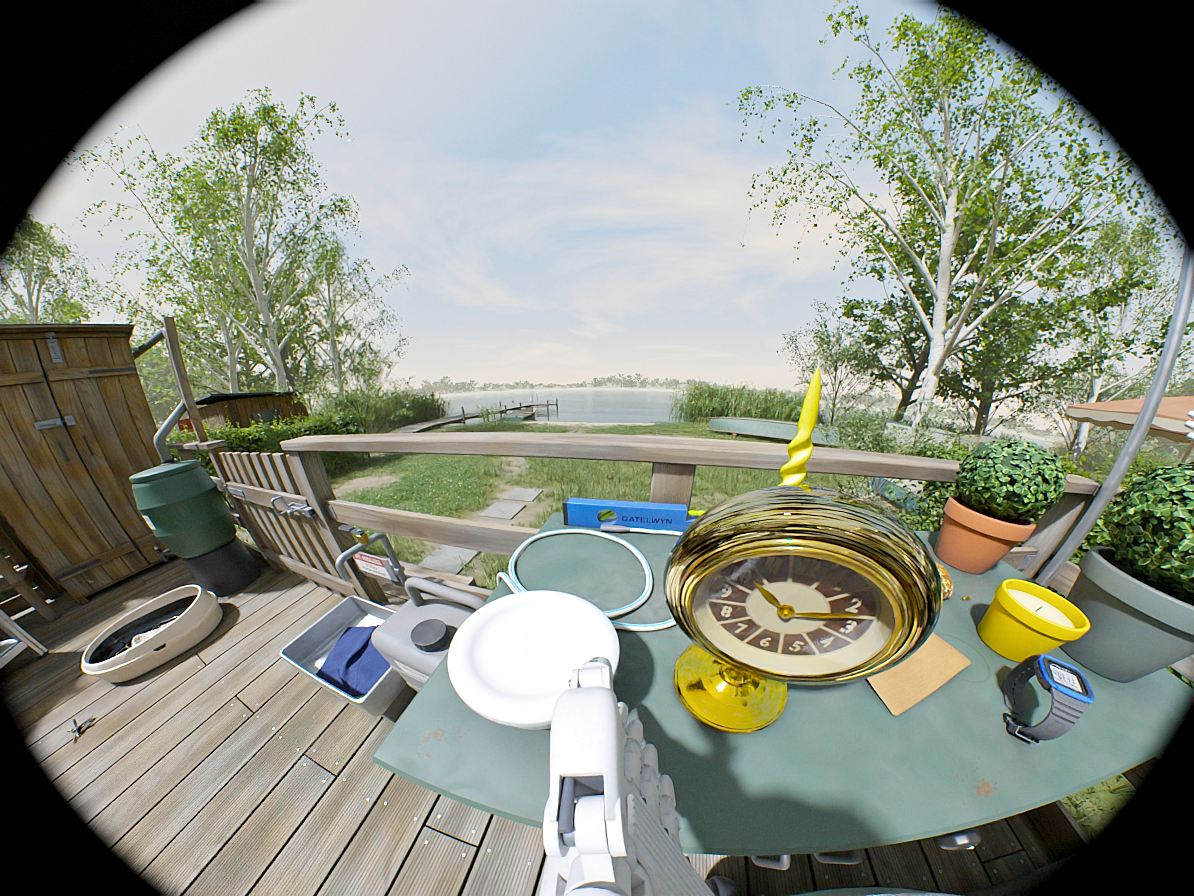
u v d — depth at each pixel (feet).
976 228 10.943
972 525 0.822
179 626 1.758
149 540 2.795
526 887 0.761
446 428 33.130
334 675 1.852
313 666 1.905
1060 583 0.955
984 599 0.695
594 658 0.351
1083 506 0.870
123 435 2.343
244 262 13.899
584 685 0.273
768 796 0.330
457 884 0.720
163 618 1.947
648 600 0.984
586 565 1.203
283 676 1.964
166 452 2.214
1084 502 0.859
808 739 0.432
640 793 0.265
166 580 2.723
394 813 1.086
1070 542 0.893
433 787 0.353
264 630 2.467
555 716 0.199
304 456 2.114
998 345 13.372
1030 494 0.601
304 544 2.902
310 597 3.247
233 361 21.610
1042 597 0.449
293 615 2.841
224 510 2.964
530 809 0.336
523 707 0.422
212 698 1.422
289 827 0.748
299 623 2.734
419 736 0.458
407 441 1.667
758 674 0.460
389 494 10.903
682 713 0.552
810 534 0.336
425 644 1.376
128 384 2.289
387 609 2.545
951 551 0.935
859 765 0.341
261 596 3.027
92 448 1.864
